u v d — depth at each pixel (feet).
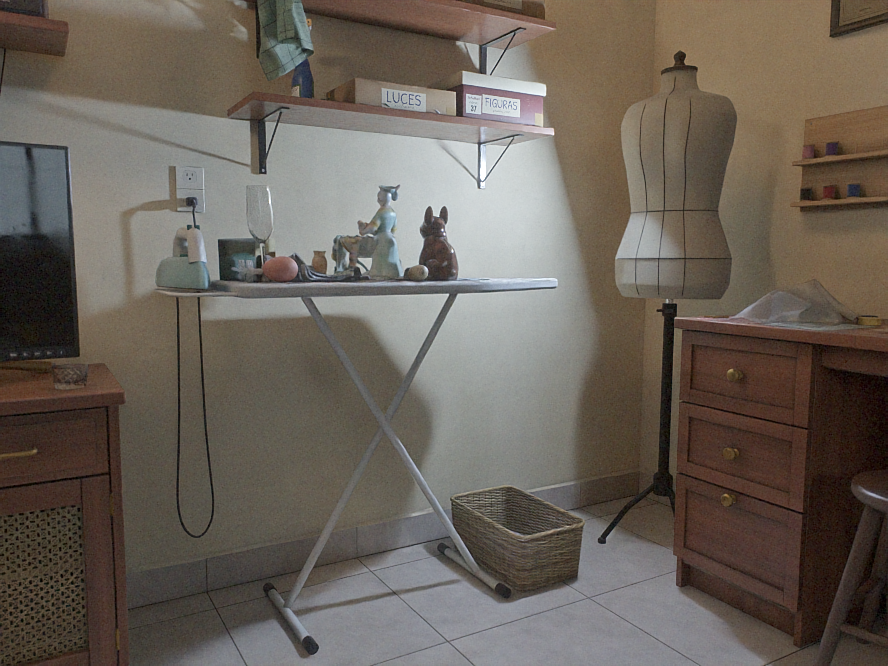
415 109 6.222
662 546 7.509
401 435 7.318
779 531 5.620
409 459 6.227
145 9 5.748
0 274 4.641
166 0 5.820
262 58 5.448
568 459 8.507
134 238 5.866
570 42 7.932
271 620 5.942
